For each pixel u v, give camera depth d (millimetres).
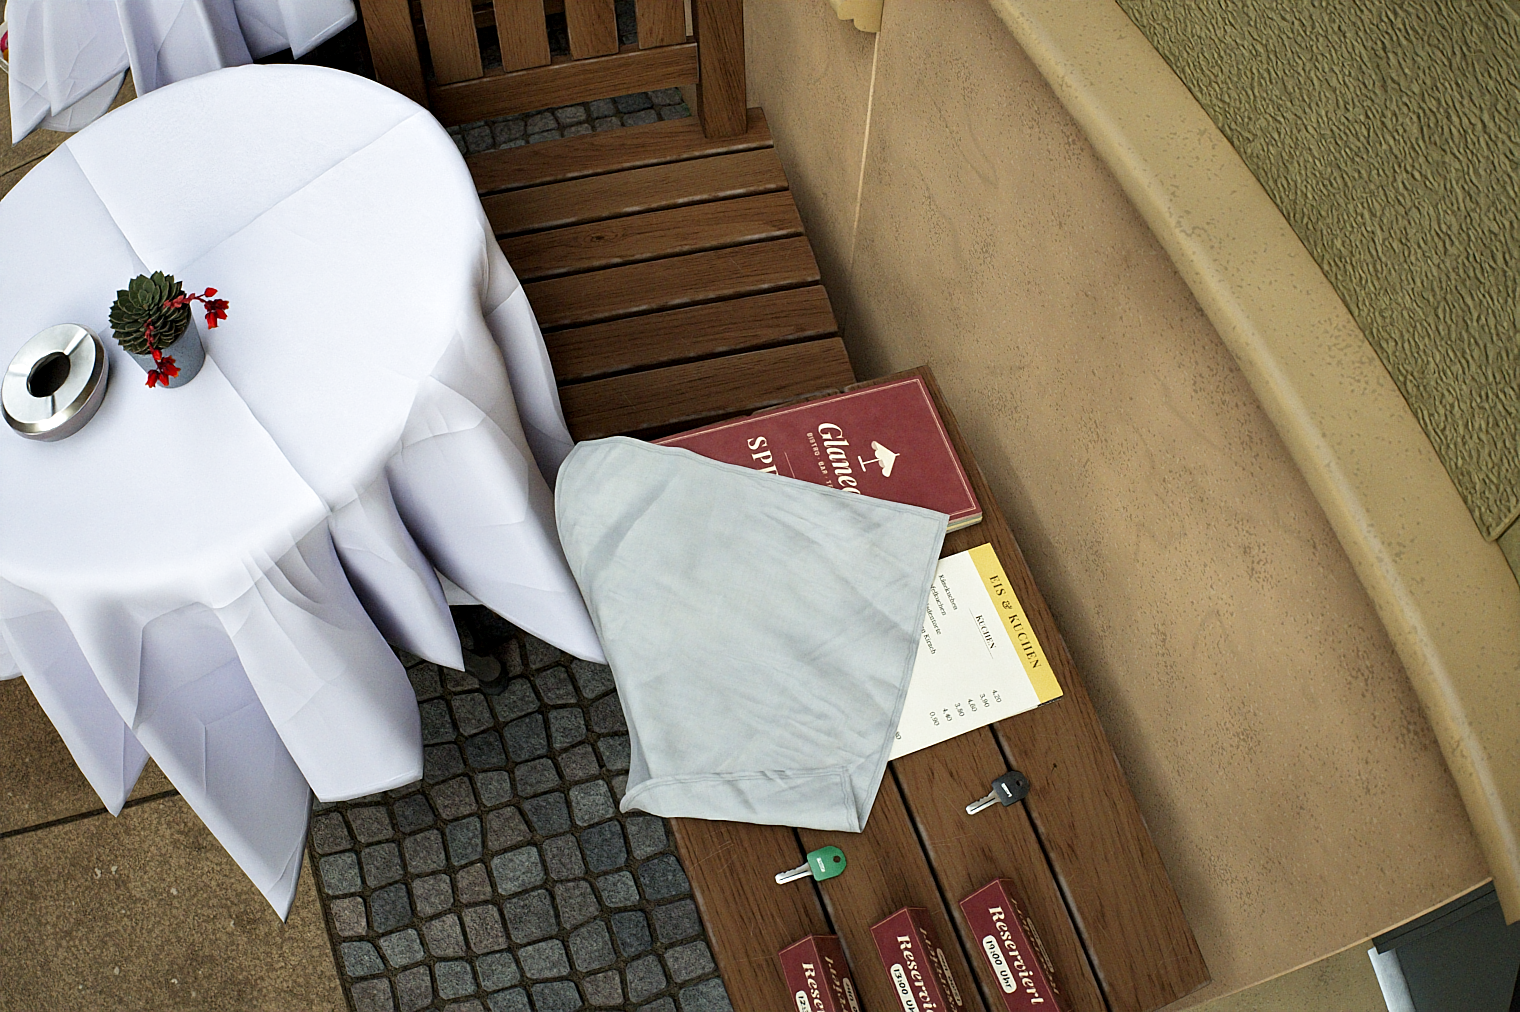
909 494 1063
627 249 1429
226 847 1182
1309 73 629
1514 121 472
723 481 1065
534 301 1391
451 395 990
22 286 1035
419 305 1009
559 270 1415
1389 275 622
